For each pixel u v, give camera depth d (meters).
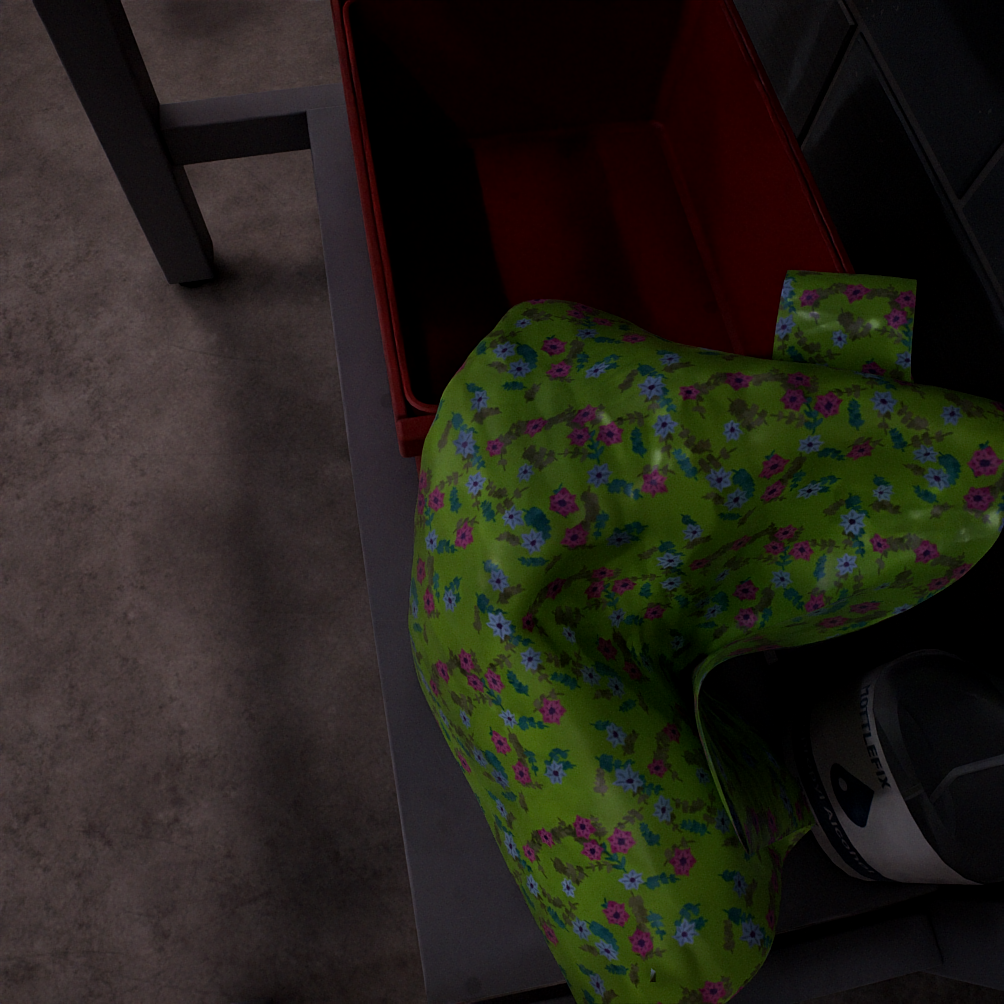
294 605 0.698
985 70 0.562
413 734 0.468
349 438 0.536
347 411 0.543
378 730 0.662
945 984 0.603
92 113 0.609
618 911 0.339
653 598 0.378
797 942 0.442
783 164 0.477
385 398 0.548
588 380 0.359
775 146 0.482
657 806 0.339
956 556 0.324
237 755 0.651
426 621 0.378
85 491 0.730
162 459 0.744
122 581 0.700
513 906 0.436
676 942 0.330
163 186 0.687
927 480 0.331
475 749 0.376
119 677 0.670
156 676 0.671
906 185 0.670
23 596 0.692
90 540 0.713
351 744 0.657
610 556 0.350
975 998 0.600
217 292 0.814
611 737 0.341
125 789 0.637
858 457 0.330
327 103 0.660
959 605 0.687
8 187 0.857
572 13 0.544
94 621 0.686
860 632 0.499
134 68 0.592
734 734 0.359
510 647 0.340
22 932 0.596
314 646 0.686
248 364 0.784
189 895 0.610
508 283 0.580
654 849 0.336
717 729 0.348
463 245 0.591
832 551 0.365
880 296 0.375
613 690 0.353
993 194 0.575
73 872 0.613
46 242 0.831
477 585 0.345
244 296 0.813
